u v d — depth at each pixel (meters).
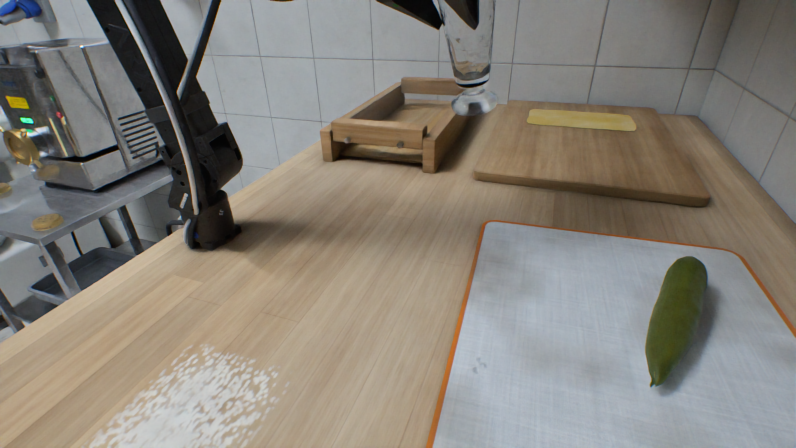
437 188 0.667
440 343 0.379
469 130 0.923
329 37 1.221
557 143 0.781
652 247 0.496
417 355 0.368
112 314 0.427
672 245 0.499
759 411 0.307
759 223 0.544
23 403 0.337
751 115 0.729
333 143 0.768
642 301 0.414
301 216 0.598
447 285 0.452
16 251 1.693
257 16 1.271
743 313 0.396
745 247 0.497
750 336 0.370
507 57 1.076
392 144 0.723
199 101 0.464
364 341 0.384
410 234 0.546
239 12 1.286
